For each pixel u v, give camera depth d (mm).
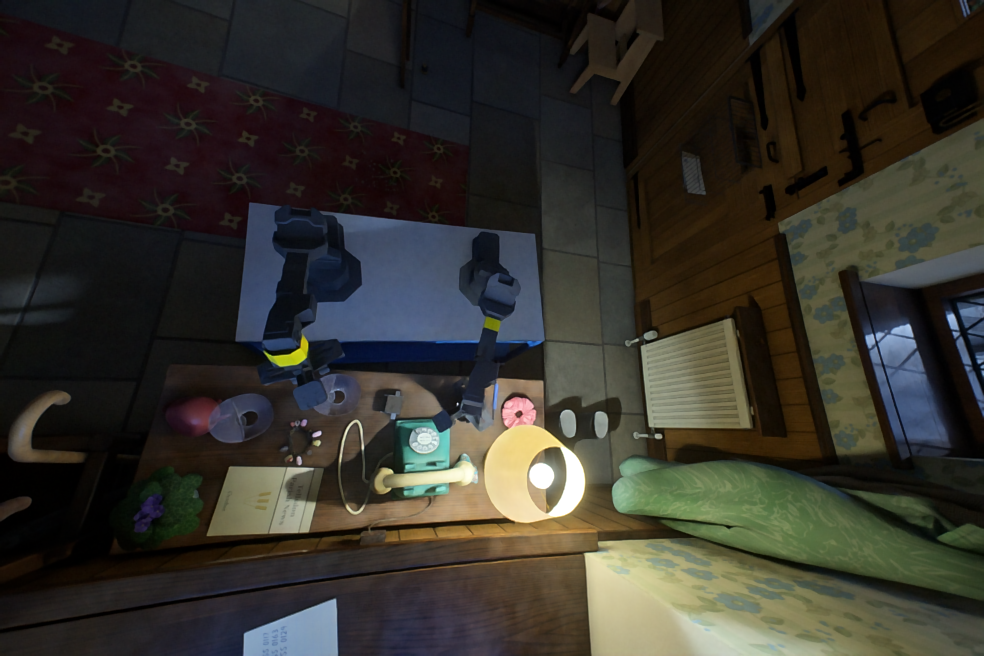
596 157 2661
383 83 2283
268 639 709
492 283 1019
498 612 831
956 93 1166
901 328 1320
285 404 1047
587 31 2687
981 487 1060
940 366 1322
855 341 1280
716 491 971
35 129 1710
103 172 1736
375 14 2389
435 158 2257
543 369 2126
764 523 849
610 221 2553
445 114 2364
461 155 2319
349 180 2058
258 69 2071
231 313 1734
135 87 1865
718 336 1704
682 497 1025
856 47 1441
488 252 1425
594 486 1931
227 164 1893
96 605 667
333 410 1077
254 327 1174
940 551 651
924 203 1207
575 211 2485
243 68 2048
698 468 1063
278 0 2211
